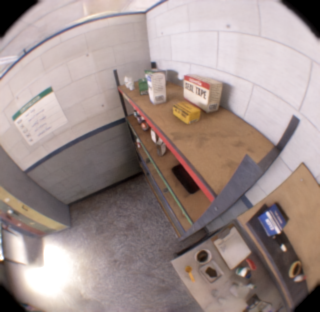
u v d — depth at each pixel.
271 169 0.424
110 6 1.175
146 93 0.694
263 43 0.183
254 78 0.325
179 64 0.688
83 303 0.705
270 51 0.183
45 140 0.979
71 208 1.842
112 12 1.611
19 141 0.754
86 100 0.989
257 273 0.454
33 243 1.233
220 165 0.326
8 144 0.650
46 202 1.261
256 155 0.336
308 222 0.200
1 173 0.524
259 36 0.174
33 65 0.423
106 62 0.822
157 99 0.572
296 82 0.165
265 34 0.144
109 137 1.423
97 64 0.796
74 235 1.519
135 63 0.951
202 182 0.302
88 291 0.902
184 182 0.678
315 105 0.129
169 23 0.483
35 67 0.453
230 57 0.360
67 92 0.826
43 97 0.697
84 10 0.886
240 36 0.242
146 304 0.857
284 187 0.345
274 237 0.340
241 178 0.165
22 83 0.451
